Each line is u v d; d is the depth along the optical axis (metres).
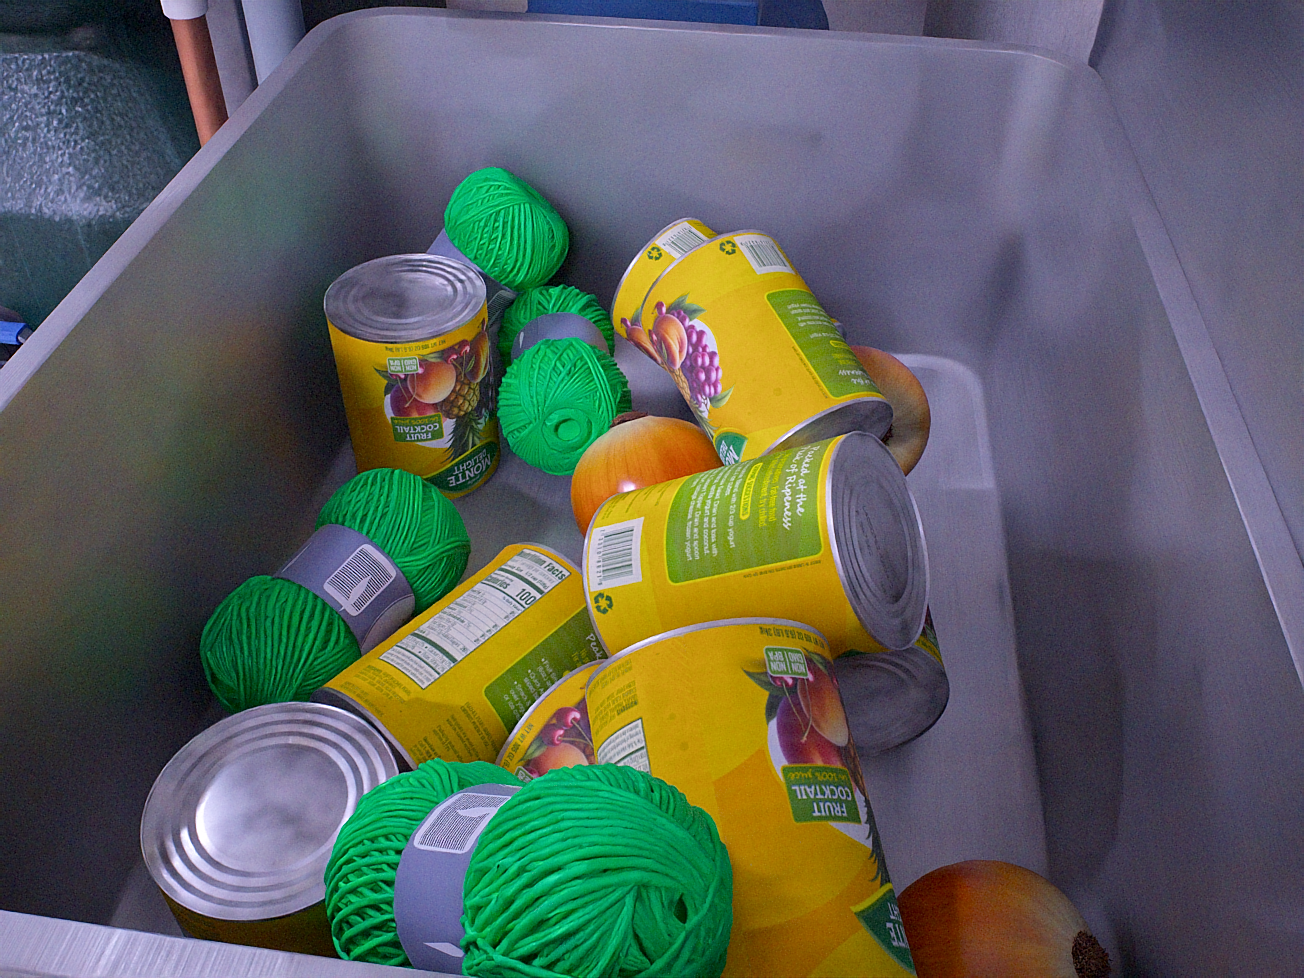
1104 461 0.453
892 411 0.518
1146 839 0.364
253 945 0.332
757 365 0.501
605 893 0.242
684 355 0.525
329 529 0.499
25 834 0.378
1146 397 0.417
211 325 0.486
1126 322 0.449
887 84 0.602
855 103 0.610
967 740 0.494
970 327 0.675
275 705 0.378
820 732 0.321
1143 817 0.369
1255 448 0.353
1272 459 0.341
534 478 0.614
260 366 0.532
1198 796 0.332
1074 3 0.682
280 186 0.543
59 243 0.856
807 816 0.303
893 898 0.311
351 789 0.355
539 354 0.573
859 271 0.668
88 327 0.401
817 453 0.393
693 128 0.628
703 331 0.516
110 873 0.428
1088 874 0.408
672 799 0.264
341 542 0.491
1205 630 0.344
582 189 0.658
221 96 0.774
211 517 0.493
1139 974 0.354
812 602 0.381
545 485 0.610
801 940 0.285
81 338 0.397
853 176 0.634
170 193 0.461
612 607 0.421
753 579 0.389
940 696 0.461
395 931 0.295
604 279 0.691
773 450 0.495
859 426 0.518
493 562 0.475
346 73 0.610
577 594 0.454
